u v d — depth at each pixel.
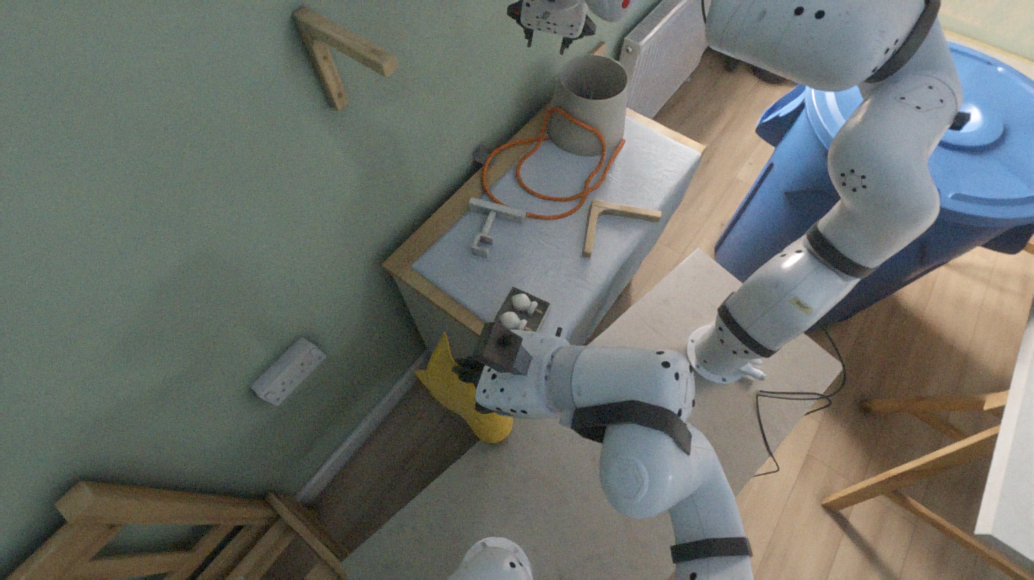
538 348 0.535
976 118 1.229
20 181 0.480
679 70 2.142
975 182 1.132
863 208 0.475
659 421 0.402
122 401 0.732
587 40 1.391
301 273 0.912
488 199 1.158
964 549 1.516
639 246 1.217
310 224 0.859
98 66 0.480
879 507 1.571
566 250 1.092
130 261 0.620
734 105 2.475
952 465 1.207
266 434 1.128
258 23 0.588
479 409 0.567
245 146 0.666
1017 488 0.936
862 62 0.418
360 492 1.574
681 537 0.479
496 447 0.872
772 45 0.453
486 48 1.005
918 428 1.696
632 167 1.215
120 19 0.474
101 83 0.490
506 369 0.492
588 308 1.032
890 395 1.752
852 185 0.464
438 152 1.071
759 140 2.358
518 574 0.521
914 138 0.433
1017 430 0.990
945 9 2.546
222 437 0.992
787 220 1.482
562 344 0.536
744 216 1.735
